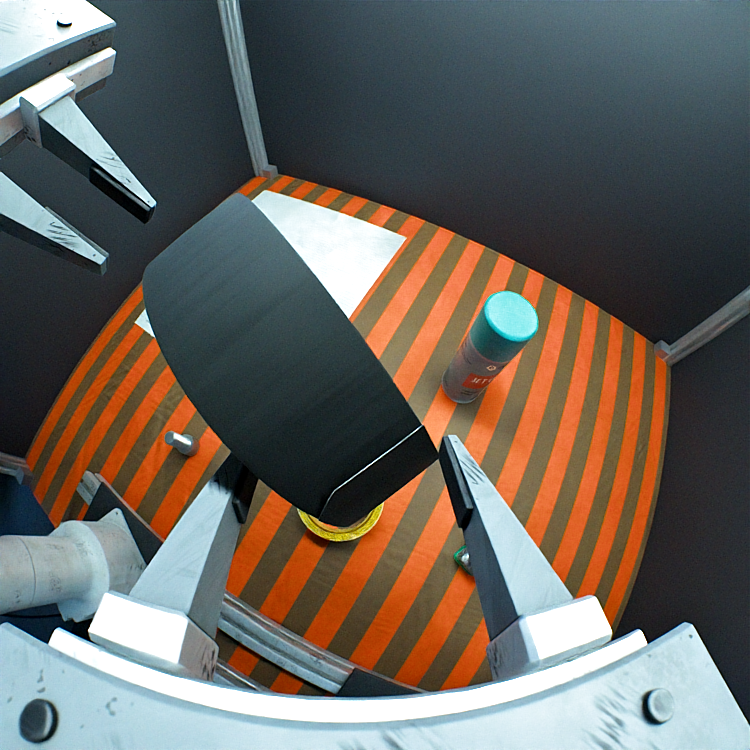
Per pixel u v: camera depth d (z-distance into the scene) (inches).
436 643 13.50
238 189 26.85
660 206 13.51
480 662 12.94
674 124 9.16
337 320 2.67
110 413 17.49
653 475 17.50
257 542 15.34
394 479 3.61
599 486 17.24
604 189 15.18
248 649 12.71
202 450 17.14
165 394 18.34
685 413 17.44
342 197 26.40
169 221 21.66
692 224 12.78
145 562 12.61
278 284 2.61
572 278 22.41
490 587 2.50
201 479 16.46
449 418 18.74
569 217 18.37
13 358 12.77
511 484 17.27
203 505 2.73
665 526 14.64
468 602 14.51
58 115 2.09
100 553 10.08
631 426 18.97
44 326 14.65
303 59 15.92
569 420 19.00
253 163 26.28
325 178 26.13
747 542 7.95
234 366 2.56
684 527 12.95
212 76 16.18
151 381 18.63
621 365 20.96
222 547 2.59
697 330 17.61
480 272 23.48
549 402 19.44
